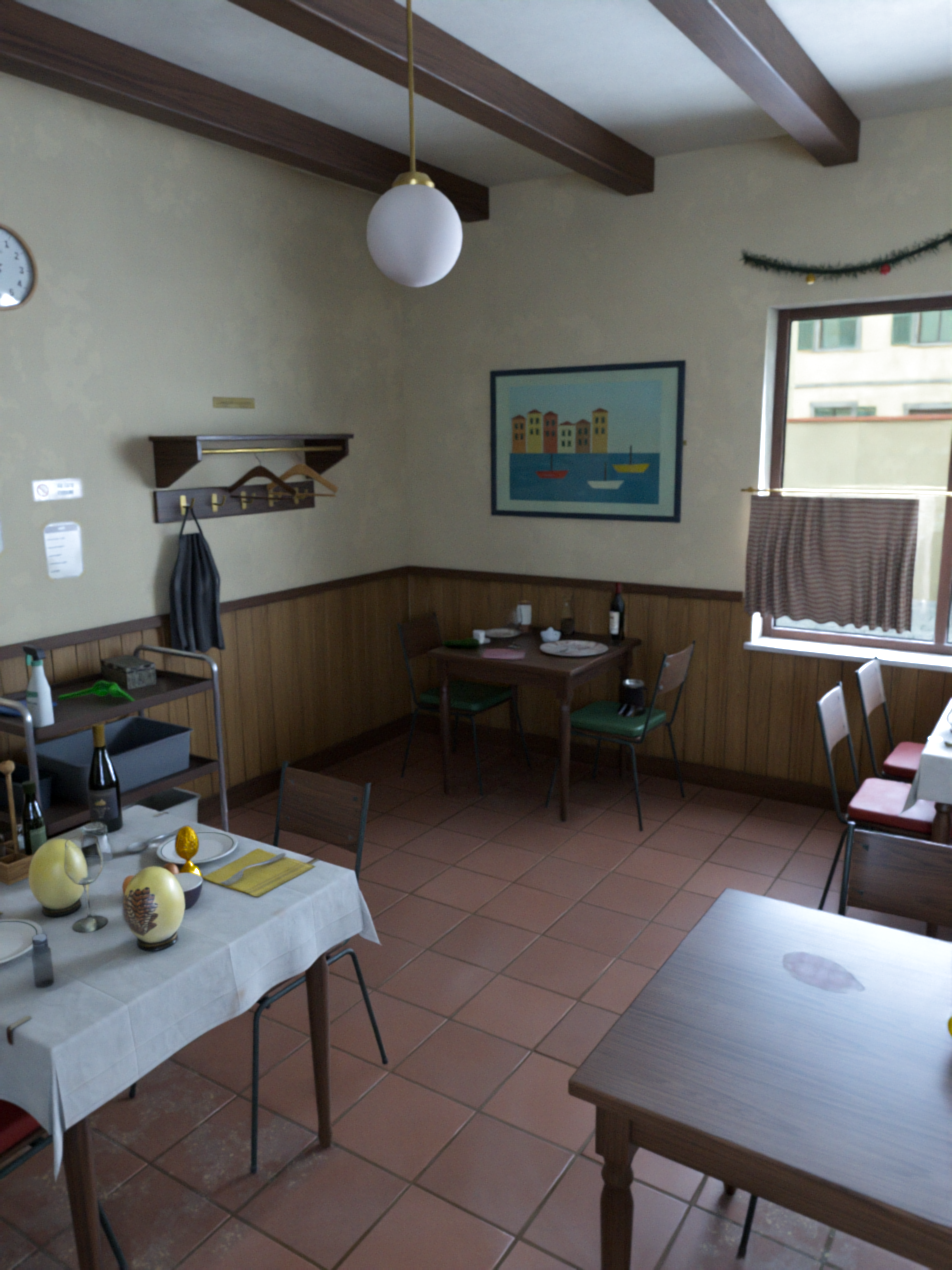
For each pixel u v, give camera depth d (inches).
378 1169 92.92
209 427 169.72
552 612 205.05
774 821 174.78
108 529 154.35
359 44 108.71
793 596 173.92
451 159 175.30
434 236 97.67
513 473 203.55
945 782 120.89
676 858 160.08
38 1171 93.13
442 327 207.27
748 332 172.28
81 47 117.25
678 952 75.98
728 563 181.94
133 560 159.02
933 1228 49.70
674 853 162.07
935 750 122.96
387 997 121.37
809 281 161.64
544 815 178.83
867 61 131.23
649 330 182.22
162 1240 84.95
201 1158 94.60
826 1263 81.84
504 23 117.71
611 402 188.53
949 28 120.77
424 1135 97.34
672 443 183.23
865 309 167.03
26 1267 82.38
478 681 218.96
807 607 173.56
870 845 92.34
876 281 159.48
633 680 180.44
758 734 184.78
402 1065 108.21
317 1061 93.31
